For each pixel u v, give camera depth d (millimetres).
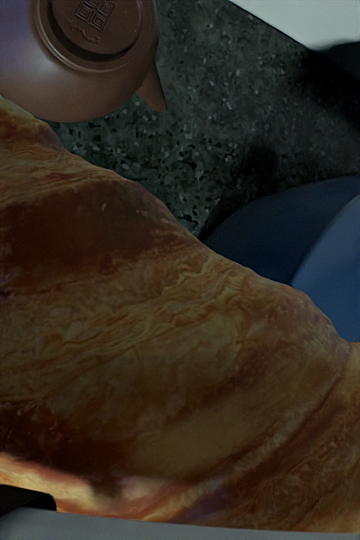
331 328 99
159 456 84
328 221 310
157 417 83
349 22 374
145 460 84
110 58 280
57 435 83
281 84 416
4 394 84
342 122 444
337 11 365
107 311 86
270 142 414
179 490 85
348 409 88
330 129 438
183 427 84
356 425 86
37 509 61
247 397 85
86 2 273
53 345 85
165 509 84
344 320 301
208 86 389
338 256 304
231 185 402
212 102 391
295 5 374
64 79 274
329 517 82
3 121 92
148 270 89
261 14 397
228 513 82
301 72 423
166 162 379
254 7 391
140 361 83
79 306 86
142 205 94
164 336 84
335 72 438
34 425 83
